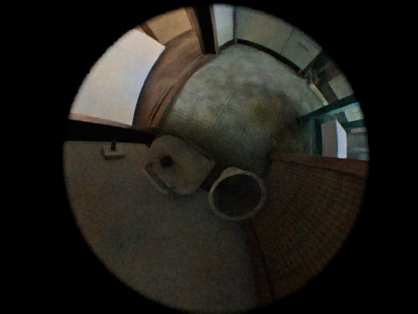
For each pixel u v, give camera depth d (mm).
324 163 75
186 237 120
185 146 222
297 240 57
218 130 389
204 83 367
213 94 370
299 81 255
